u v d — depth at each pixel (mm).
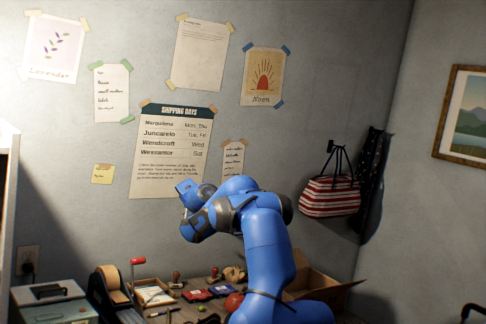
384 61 2535
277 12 2118
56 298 1645
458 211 2359
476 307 2085
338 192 2419
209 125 2080
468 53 2321
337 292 2025
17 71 1639
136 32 1817
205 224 1587
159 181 2023
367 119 2578
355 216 2689
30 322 1517
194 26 1930
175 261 2167
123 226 1990
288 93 2260
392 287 2643
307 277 2219
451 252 2386
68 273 1917
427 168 2484
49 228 1832
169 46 1899
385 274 2678
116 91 1832
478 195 2284
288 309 1191
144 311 1883
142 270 2090
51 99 1719
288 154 2354
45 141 1744
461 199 2347
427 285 2484
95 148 1847
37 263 1836
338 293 2029
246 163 2236
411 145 2555
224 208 1331
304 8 2187
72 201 1852
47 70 1686
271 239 1237
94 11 1720
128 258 2040
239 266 2253
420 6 2515
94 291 1854
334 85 2396
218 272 2311
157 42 1869
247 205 1343
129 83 1852
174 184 2064
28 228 1791
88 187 1871
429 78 2476
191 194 1739
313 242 2599
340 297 2043
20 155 1712
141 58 1852
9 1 1575
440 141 2414
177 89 1962
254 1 2045
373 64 2499
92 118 1812
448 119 2385
